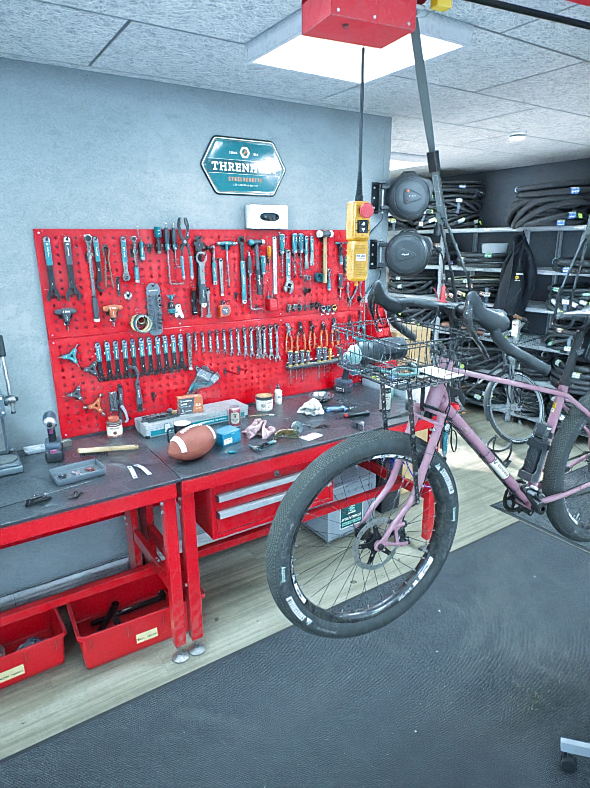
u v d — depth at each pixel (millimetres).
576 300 4674
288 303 3221
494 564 3170
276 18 1846
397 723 2134
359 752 2015
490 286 5552
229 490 2446
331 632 1707
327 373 3508
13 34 1968
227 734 2093
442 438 3166
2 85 2228
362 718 2158
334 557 3267
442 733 2089
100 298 2617
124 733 2101
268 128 2918
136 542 2806
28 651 2342
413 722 2138
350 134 3215
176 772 1945
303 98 2891
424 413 1690
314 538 3477
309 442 2624
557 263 4801
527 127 3698
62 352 2577
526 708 2197
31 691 2311
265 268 3081
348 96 2858
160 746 2046
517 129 3763
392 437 1631
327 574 3101
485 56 2250
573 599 2857
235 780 1915
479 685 2312
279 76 2499
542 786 1884
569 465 2197
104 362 2697
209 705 2225
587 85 2692
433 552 1848
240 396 3182
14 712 2208
